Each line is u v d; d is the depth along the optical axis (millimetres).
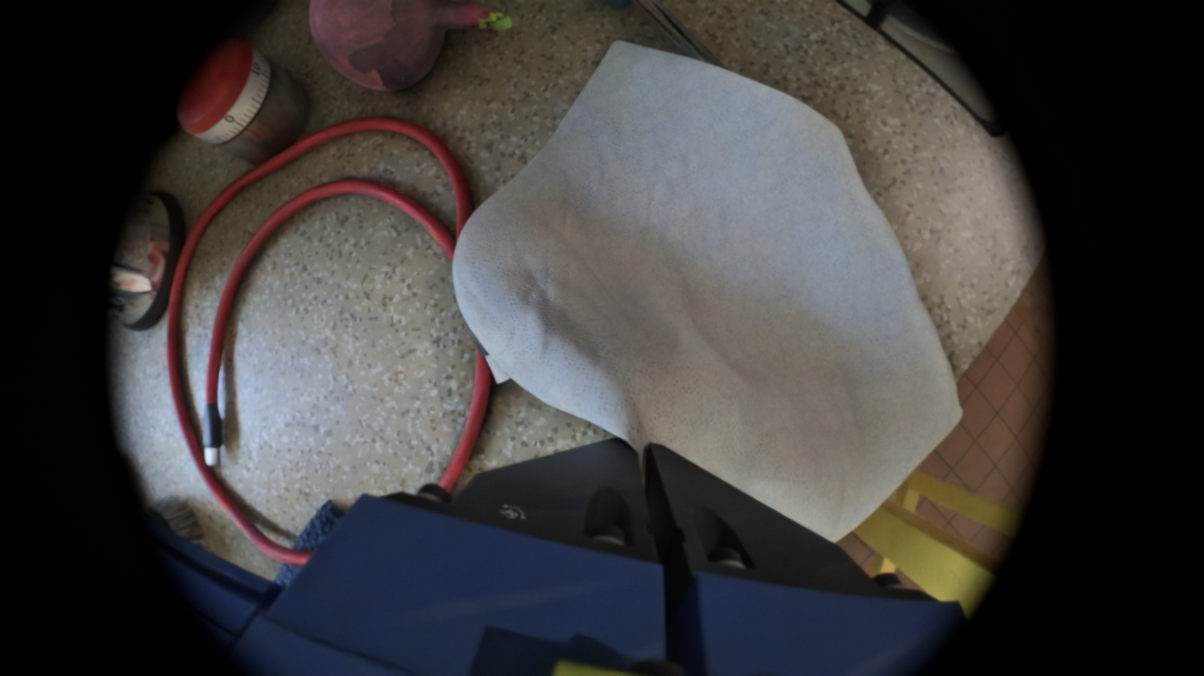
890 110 185
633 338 135
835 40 191
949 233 178
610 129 206
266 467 228
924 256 180
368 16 166
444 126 222
